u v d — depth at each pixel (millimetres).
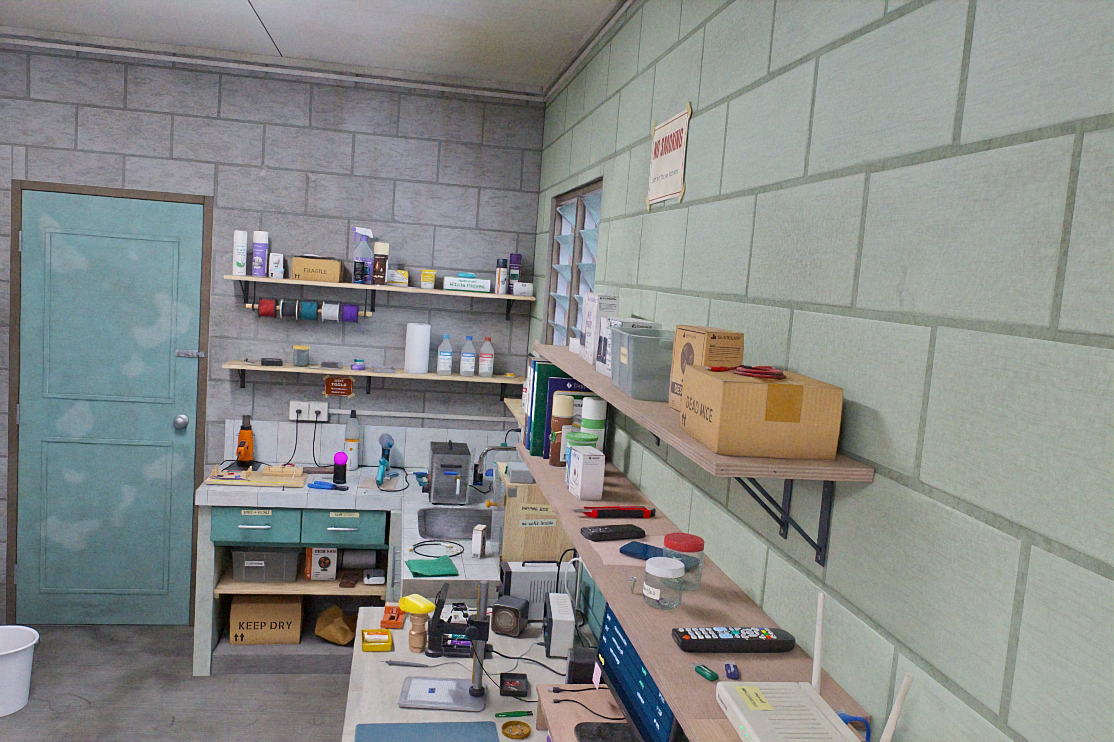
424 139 4240
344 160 4189
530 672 2413
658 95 2332
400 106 4204
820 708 1100
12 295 4011
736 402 1181
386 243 4080
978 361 982
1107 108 821
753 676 1241
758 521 1543
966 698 972
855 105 1288
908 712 1074
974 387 986
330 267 4036
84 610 4221
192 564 4277
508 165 4318
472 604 2898
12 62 3910
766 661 1294
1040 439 881
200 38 3837
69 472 4140
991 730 927
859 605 1198
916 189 1122
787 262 1486
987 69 997
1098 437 809
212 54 4020
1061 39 885
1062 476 849
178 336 4153
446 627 2212
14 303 4016
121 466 4175
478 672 2229
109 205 4039
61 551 4174
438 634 2208
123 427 4157
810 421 1195
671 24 2251
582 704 2028
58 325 4060
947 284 1047
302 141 4148
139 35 3869
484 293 4162
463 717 2146
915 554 1078
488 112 4274
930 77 1106
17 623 4177
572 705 2027
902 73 1170
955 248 1036
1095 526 806
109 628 4222
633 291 2467
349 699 2191
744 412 1183
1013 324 932
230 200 4124
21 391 4066
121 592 4234
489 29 3337
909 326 1120
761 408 1185
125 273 4083
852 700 1190
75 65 3953
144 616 4270
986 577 949
